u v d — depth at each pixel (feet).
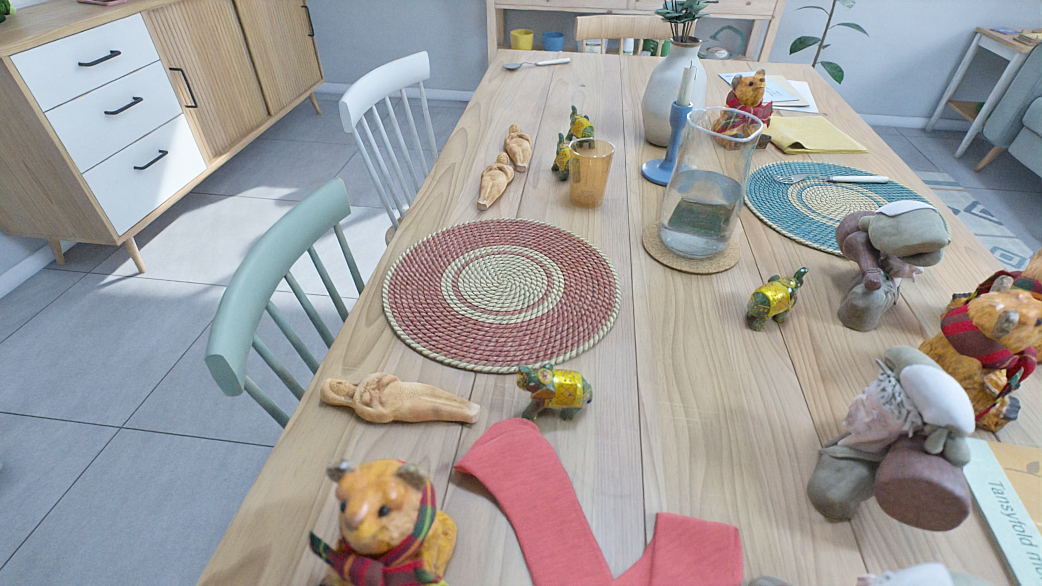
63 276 6.129
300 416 1.725
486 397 1.795
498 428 1.682
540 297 2.176
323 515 1.469
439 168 3.094
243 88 7.633
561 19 9.429
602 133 3.512
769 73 4.533
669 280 2.302
